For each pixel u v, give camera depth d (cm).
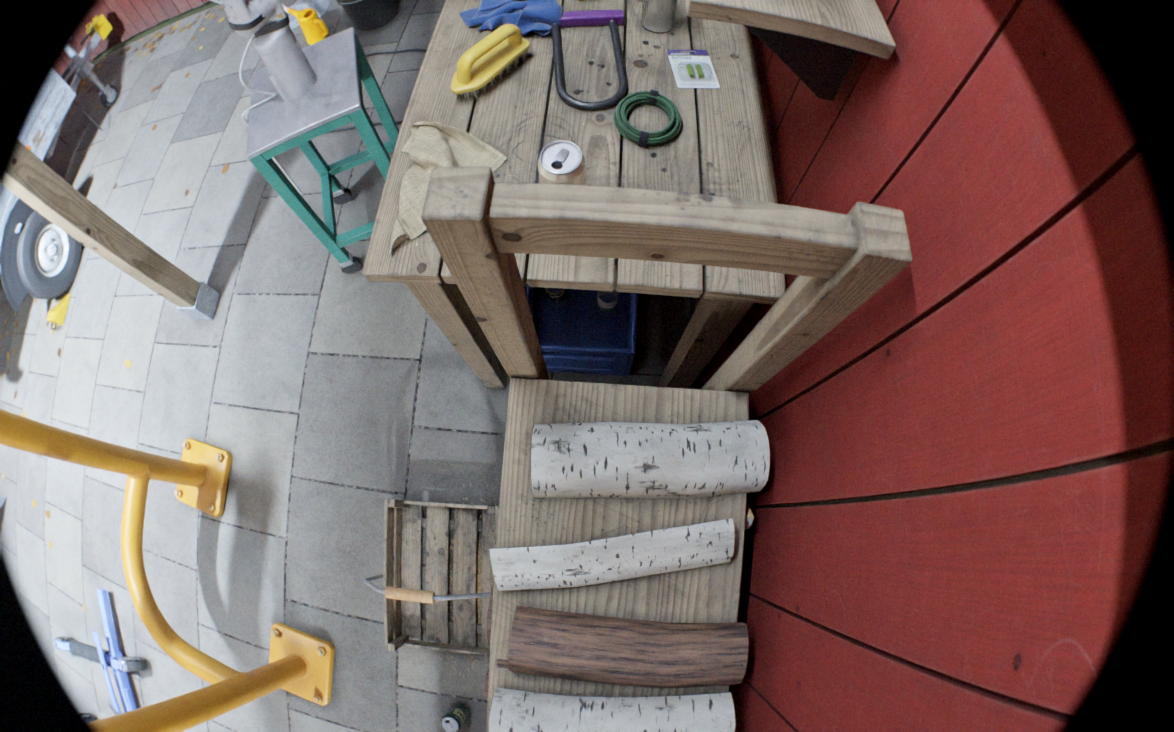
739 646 65.6
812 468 63.4
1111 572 15.0
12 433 65.9
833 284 41.5
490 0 87.9
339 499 153.6
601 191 37.7
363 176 181.3
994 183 28.2
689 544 68.9
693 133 80.8
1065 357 21.7
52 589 140.3
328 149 185.5
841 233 36.7
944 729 25.7
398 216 77.2
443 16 89.7
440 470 155.6
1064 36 16.5
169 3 208.0
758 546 81.5
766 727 61.5
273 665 121.6
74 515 150.0
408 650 142.2
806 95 65.9
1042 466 23.2
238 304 170.4
